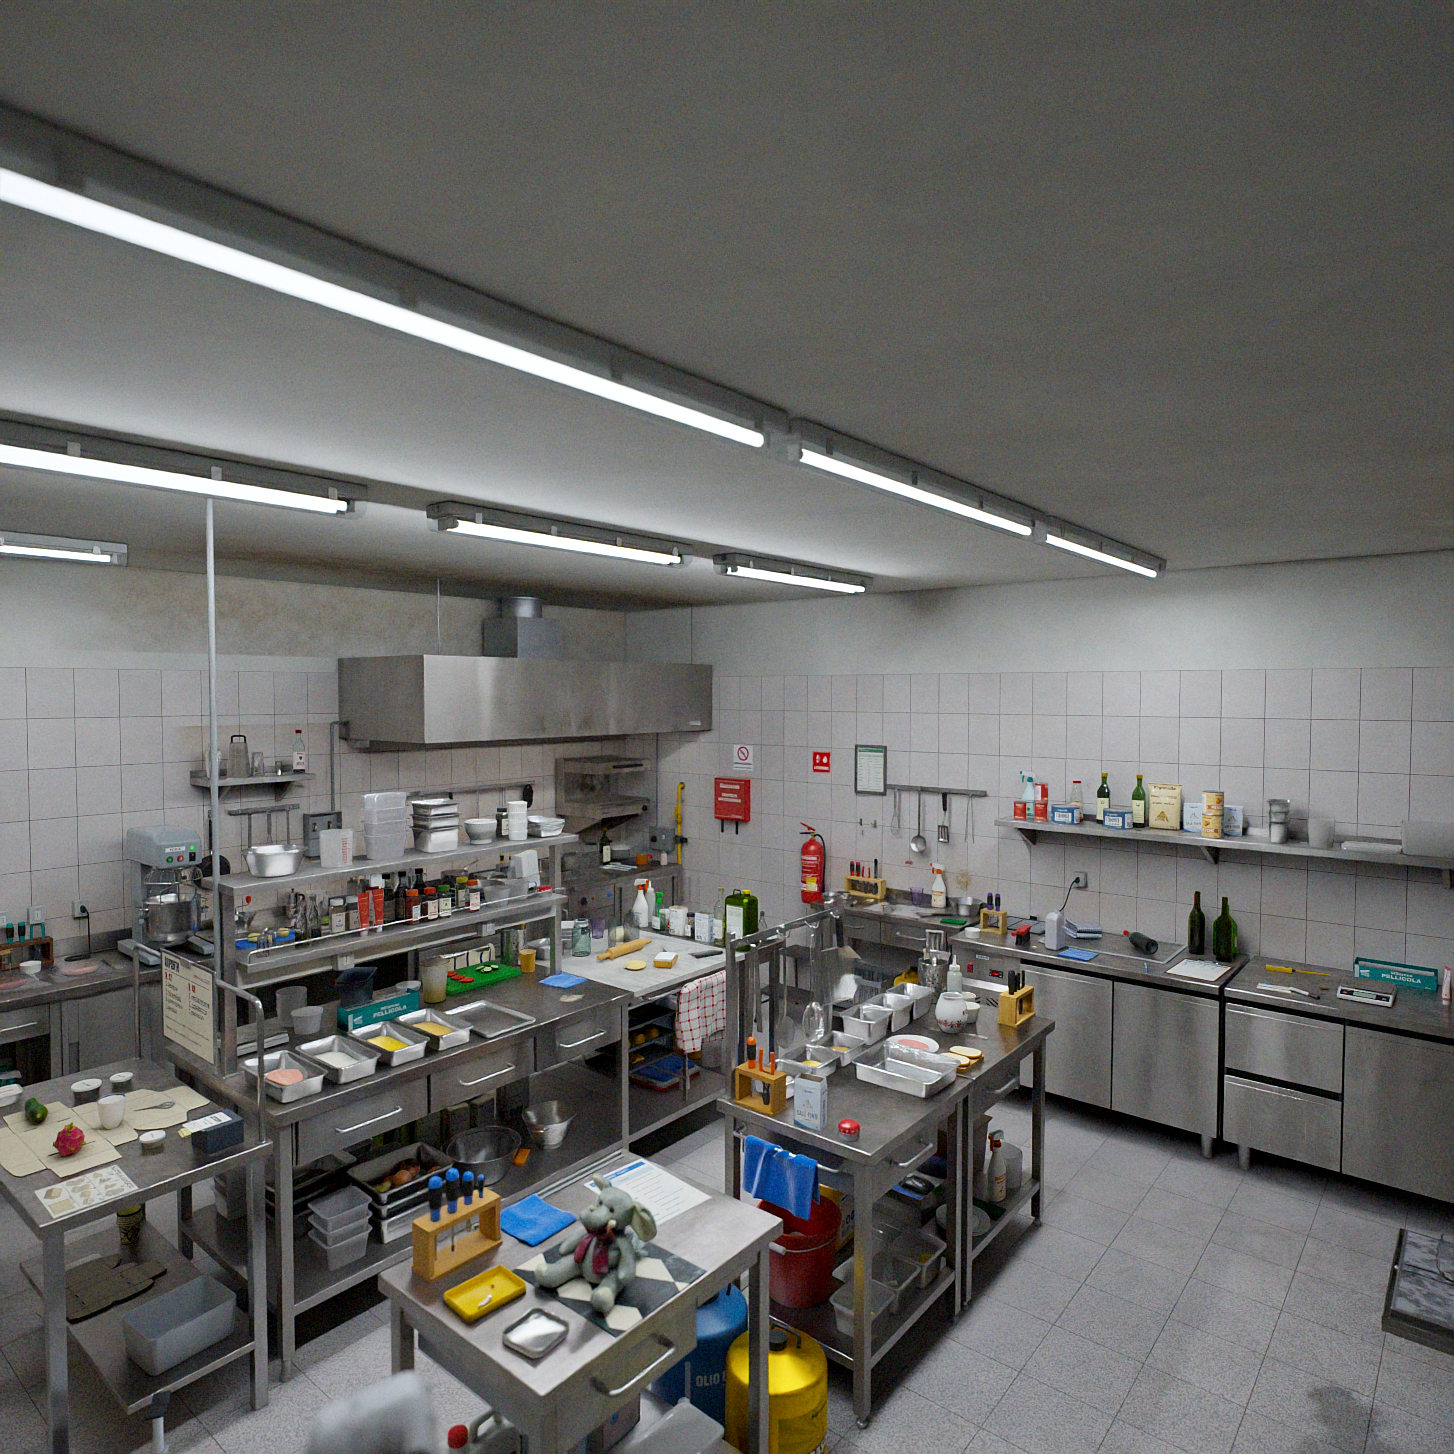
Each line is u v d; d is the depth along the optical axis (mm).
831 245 1389
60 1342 2518
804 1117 2961
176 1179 2712
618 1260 2165
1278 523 3670
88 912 4751
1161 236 1361
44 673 4695
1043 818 5365
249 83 1020
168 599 5122
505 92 1035
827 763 6543
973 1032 3785
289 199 1260
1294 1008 4152
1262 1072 4261
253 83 1020
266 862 3308
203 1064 3379
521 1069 3739
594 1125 4336
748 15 917
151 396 2101
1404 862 4226
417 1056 3419
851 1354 2895
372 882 5565
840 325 1692
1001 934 5276
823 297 1572
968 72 1001
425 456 2635
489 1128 4043
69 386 2033
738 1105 3115
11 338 1757
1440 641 4361
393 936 3655
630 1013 4582
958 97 1043
